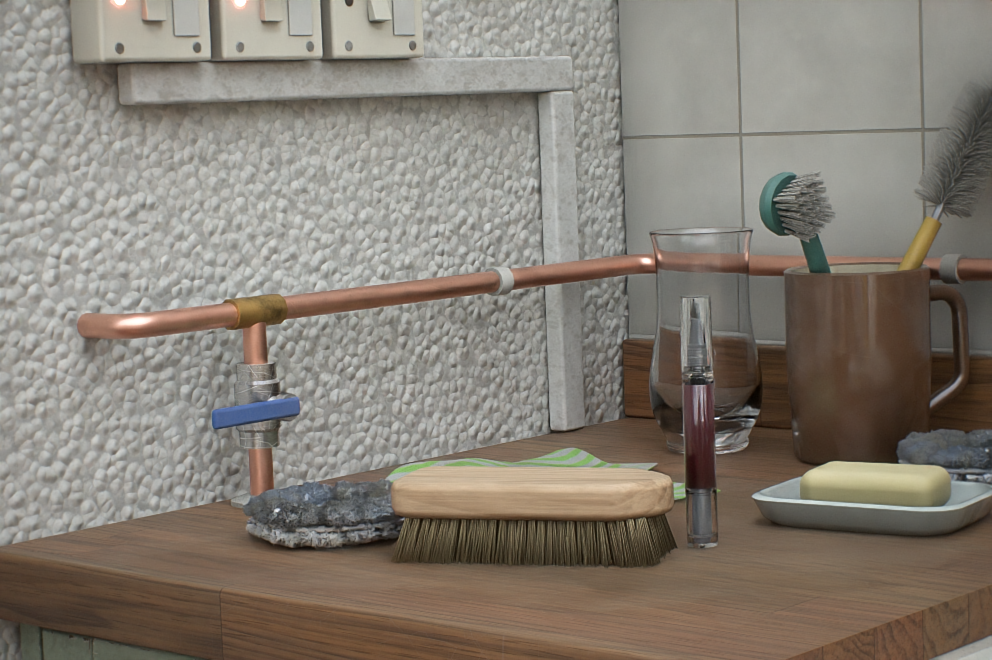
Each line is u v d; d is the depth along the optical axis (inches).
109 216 54.73
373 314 61.57
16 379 52.86
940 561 46.55
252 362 56.11
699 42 66.91
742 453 61.65
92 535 53.21
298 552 50.17
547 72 65.46
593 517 47.12
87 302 54.32
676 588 44.97
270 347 58.79
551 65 65.58
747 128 66.10
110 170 54.70
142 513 55.81
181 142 56.32
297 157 59.27
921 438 56.34
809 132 64.73
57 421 53.78
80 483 54.35
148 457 55.89
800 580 45.26
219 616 46.82
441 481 48.19
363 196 61.13
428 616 43.34
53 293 53.56
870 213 63.68
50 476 53.68
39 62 53.03
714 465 48.57
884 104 63.05
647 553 47.10
